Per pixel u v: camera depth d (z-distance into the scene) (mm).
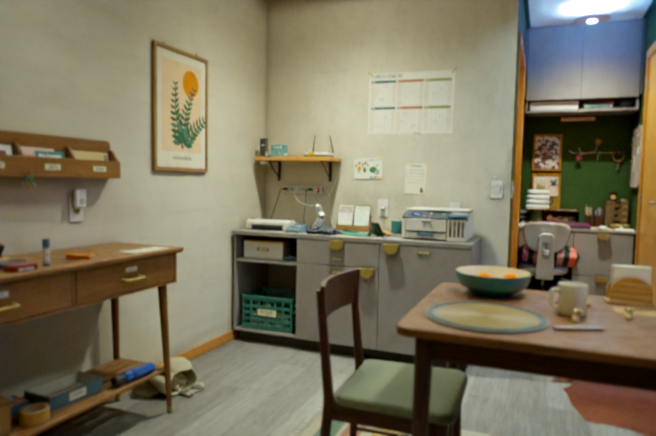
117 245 2550
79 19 2428
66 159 2303
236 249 3697
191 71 3185
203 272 3411
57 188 2359
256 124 3951
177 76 3067
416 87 3635
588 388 2948
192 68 3192
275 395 2792
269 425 2447
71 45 2394
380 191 3773
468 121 3519
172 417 2510
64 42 2359
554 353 1244
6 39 2107
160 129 2952
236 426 2431
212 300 3520
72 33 2396
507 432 2424
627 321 1484
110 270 2138
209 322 3499
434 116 3600
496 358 1352
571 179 4793
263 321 3701
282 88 4017
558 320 1480
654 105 3780
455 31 3518
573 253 4303
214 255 3518
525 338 1298
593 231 4317
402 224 3297
